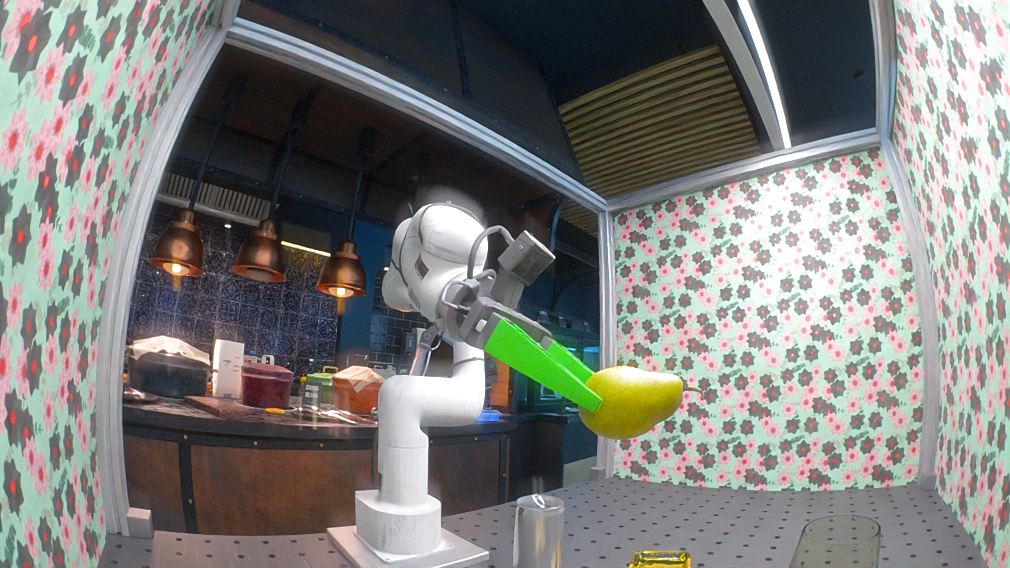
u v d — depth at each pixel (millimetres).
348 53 1015
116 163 273
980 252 251
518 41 2133
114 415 311
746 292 915
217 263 2841
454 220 417
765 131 2461
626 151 2692
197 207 2482
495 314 329
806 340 771
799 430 738
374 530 490
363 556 459
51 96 90
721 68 1715
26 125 72
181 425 704
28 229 108
